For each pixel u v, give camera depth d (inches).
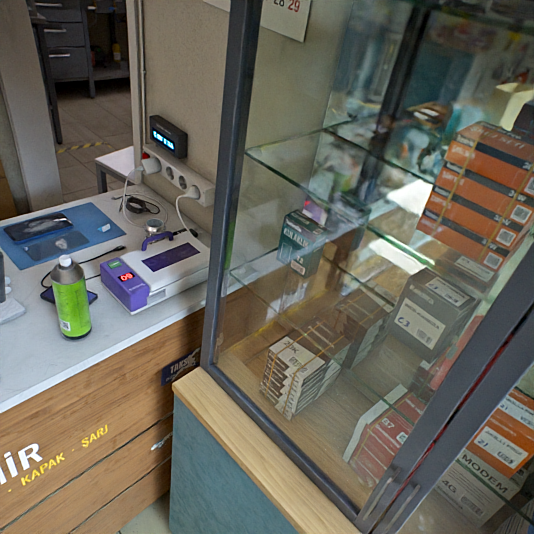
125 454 48.92
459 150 21.67
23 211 95.12
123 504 55.20
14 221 48.00
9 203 90.06
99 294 41.83
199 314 44.27
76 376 36.41
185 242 45.39
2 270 30.84
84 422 40.53
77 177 126.47
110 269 40.59
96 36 182.95
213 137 45.25
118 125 155.97
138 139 54.68
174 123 49.02
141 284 39.73
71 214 50.32
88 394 38.76
